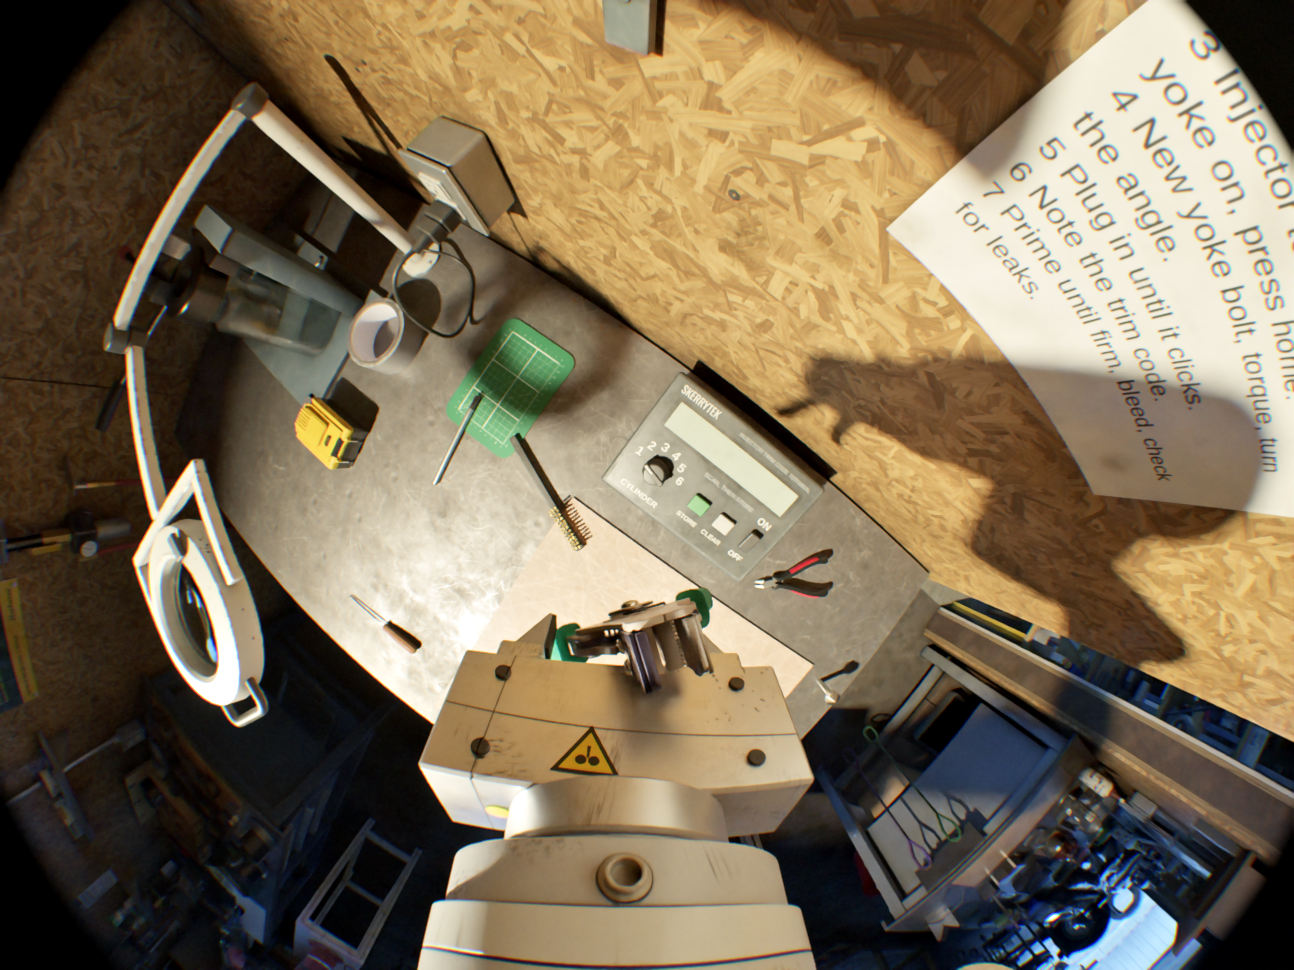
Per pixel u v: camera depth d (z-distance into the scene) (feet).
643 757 0.356
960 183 0.301
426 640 1.904
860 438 1.236
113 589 1.427
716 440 1.619
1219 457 0.198
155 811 1.769
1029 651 3.517
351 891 5.357
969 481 0.906
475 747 0.330
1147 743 1.394
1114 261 0.210
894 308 0.609
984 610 5.180
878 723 5.246
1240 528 0.196
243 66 0.614
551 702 0.408
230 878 2.048
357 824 5.150
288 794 2.586
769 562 1.931
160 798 1.712
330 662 4.871
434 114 0.782
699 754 0.365
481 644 1.904
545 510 1.875
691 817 0.279
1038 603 1.106
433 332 1.446
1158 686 5.949
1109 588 0.643
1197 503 0.268
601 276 1.449
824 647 1.981
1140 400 0.292
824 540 1.934
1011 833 2.285
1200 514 0.275
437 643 1.907
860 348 0.803
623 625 0.410
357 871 5.276
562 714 0.395
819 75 0.293
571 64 0.451
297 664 4.172
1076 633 0.986
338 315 1.703
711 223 0.740
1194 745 0.941
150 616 1.940
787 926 0.173
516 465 1.854
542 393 1.823
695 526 1.743
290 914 5.542
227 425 1.751
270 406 1.763
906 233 0.433
